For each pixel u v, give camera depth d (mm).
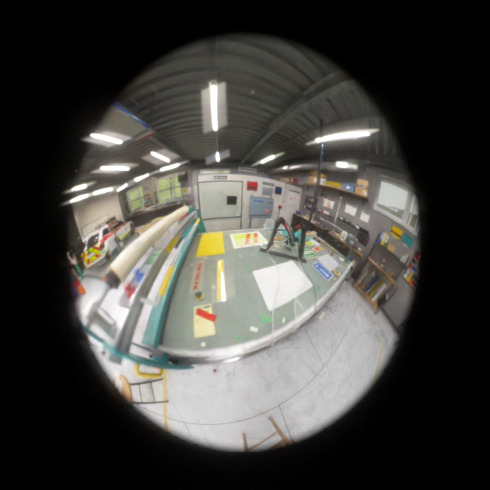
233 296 680
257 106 1092
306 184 3210
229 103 985
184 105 712
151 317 262
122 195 2956
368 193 867
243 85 541
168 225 641
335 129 740
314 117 818
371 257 961
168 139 1700
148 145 1330
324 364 424
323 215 2807
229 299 654
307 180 3271
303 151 2719
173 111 749
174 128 1346
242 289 740
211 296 657
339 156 1444
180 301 561
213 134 2258
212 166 5239
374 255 860
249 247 1289
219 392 357
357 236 1458
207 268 908
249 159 5327
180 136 1843
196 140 2444
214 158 4952
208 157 4614
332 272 846
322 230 2468
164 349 245
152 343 168
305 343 789
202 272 834
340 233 2124
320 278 797
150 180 3928
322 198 2712
